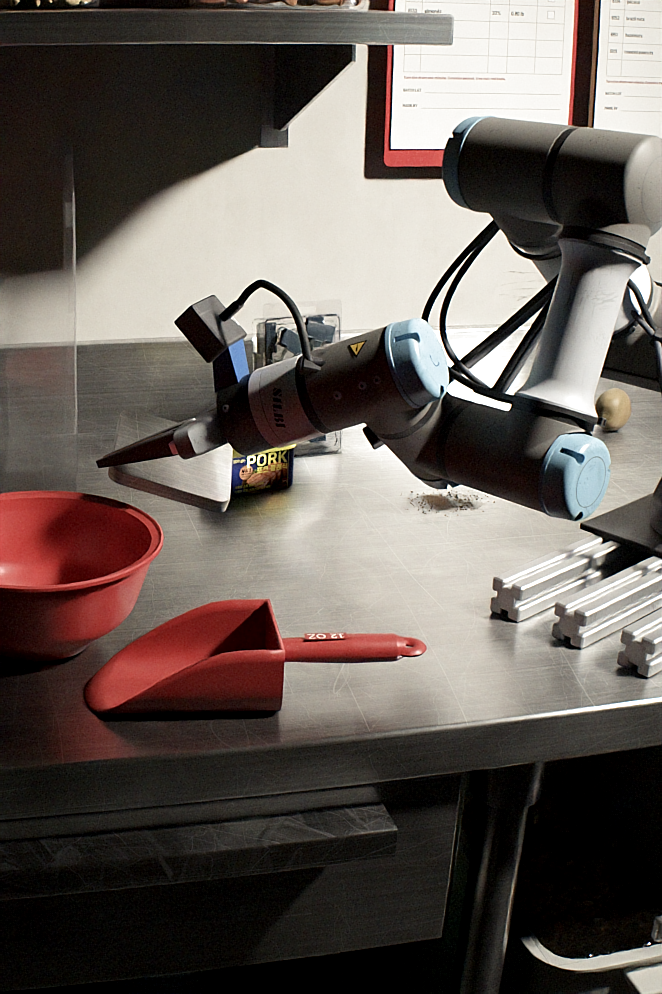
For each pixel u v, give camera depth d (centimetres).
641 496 130.7
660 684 94.3
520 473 93.9
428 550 118.9
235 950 94.3
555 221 98.0
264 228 150.2
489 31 144.8
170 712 92.0
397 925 96.0
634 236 92.3
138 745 88.4
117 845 88.0
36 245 146.8
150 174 146.4
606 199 92.1
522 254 106.3
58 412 150.5
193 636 97.9
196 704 90.8
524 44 145.9
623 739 92.8
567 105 148.7
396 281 154.4
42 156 144.1
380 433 100.3
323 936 95.2
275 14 113.8
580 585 109.0
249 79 145.0
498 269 155.9
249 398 101.4
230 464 117.2
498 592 105.6
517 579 106.1
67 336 150.3
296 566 116.0
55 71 141.6
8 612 93.9
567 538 120.9
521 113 148.2
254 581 113.1
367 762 89.7
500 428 96.3
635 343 111.9
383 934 96.1
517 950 110.0
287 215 150.1
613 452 143.6
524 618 104.9
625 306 109.9
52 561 109.0
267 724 90.8
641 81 149.2
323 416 98.7
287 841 88.2
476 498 130.9
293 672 97.8
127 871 86.7
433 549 119.1
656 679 95.1
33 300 148.6
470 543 120.2
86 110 143.4
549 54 146.6
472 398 157.9
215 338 102.1
